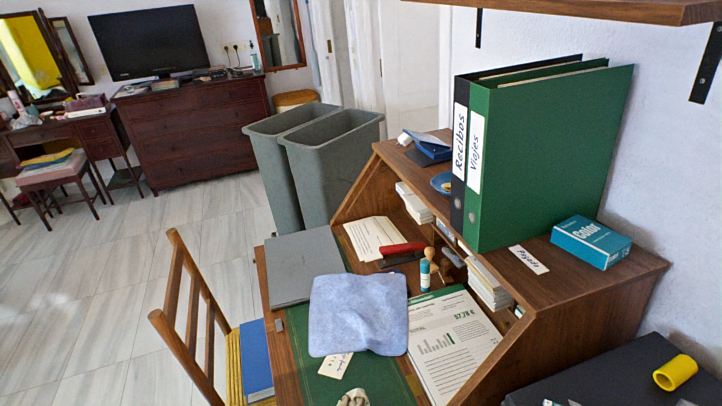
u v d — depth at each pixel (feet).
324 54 10.224
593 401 1.971
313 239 4.102
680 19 1.342
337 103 10.993
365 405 2.532
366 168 4.227
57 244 9.228
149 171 10.508
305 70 12.101
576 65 2.239
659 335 2.270
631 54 2.221
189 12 9.749
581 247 2.322
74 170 9.294
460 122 2.291
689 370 1.974
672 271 2.293
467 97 2.159
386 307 3.248
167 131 10.171
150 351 6.253
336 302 3.382
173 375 5.828
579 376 2.095
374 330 3.066
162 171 10.599
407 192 4.190
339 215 4.390
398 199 4.550
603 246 2.256
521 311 2.729
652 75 2.135
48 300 7.519
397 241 4.058
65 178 9.315
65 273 8.221
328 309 3.322
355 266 3.793
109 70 9.771
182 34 9.920
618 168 2.484
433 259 3.781
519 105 2.035
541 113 2.105
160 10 9.538
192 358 3.093
